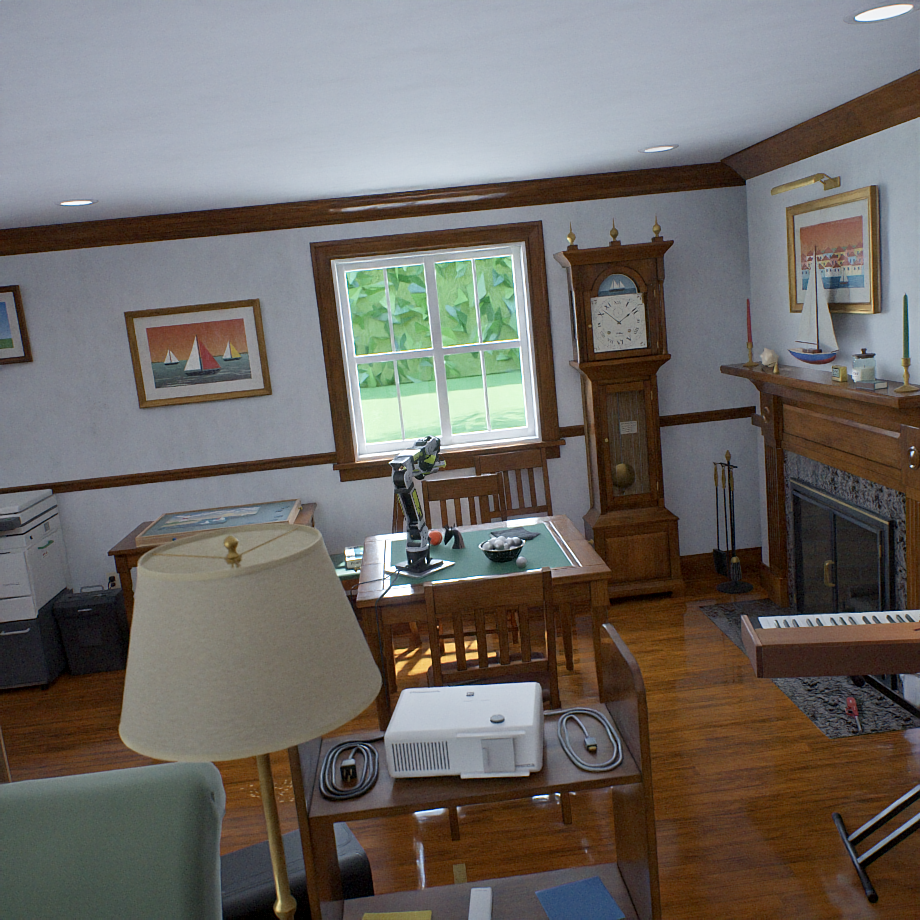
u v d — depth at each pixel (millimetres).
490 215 5173
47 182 3611
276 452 5309
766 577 5252
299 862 2245
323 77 2436
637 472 5447
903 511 3688
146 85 2339
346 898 2220
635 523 5217
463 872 2960
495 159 4190
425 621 5343
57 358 5128
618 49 2454
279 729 1267
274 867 1488
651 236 5260
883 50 2780
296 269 5143
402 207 5100
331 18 1956
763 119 3829
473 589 2985
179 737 1261
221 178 3944
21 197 3914
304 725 1283
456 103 2921
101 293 5086
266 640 1276
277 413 5272
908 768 3304
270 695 1268
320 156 3645
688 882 2802
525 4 1993
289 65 2287
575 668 4468
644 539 5248
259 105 2679
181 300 5125
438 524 5455
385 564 3830
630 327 5107
